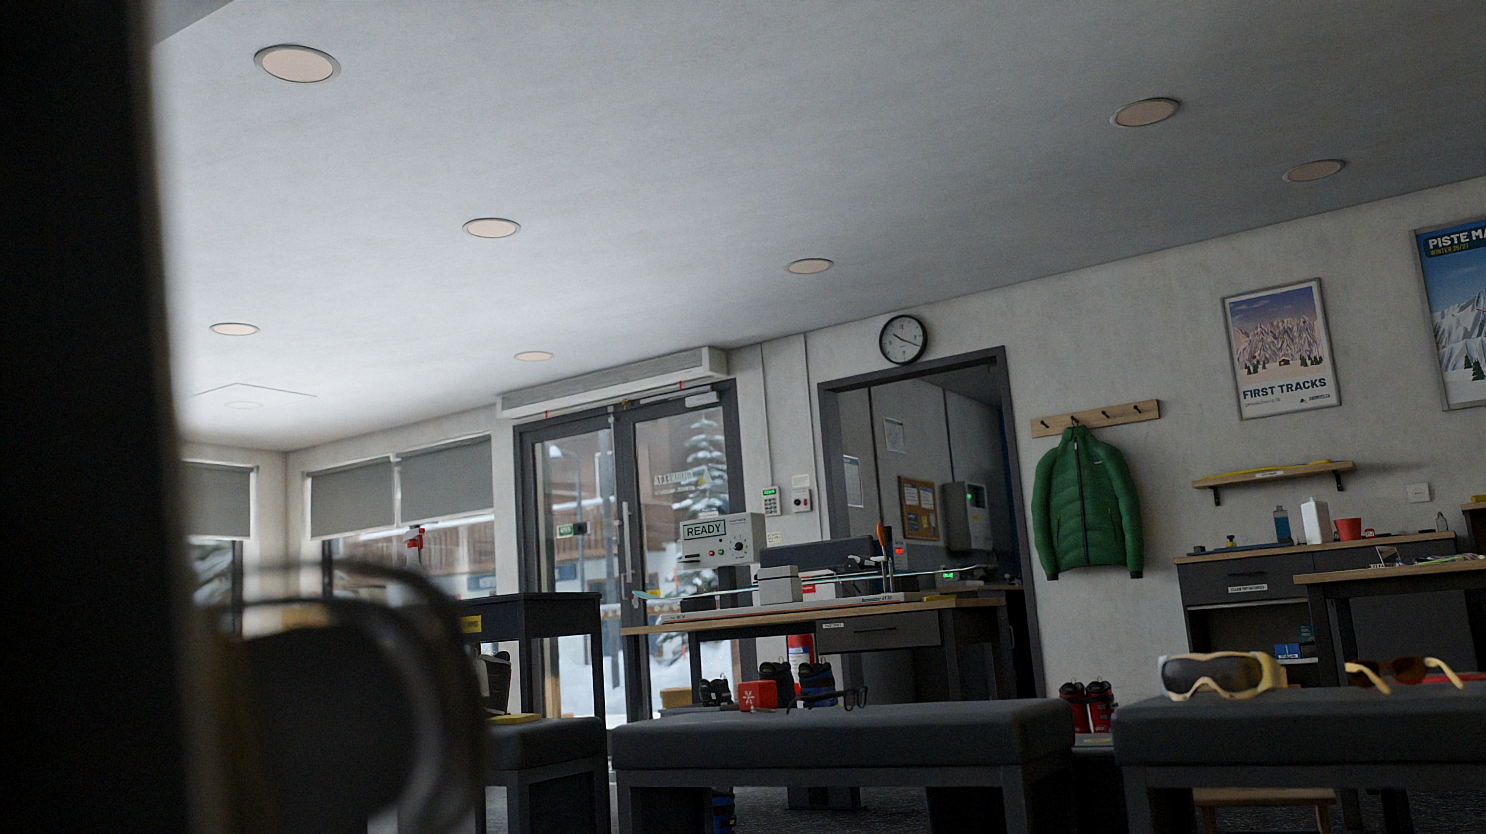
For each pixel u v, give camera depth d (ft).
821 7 11.251
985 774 7.377
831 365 22.740
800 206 16.384
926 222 17.406
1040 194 16.611
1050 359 20.400
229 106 12.322
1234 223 18.496
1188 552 18.790
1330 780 6.304
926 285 20.591
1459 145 15.949
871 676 23.615
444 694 1.764
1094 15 11.781
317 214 15.386
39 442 1.460
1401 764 6.137
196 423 27.185
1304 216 18.411
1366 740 6.206
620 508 25.234
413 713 1.742
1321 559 16.409
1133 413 19.458
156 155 1.354
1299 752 6.376
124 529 1.356
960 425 30.195
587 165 14.480
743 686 9.170
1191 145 15.262
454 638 1.585
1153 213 17.753
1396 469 17.358
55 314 1.449
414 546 12.551
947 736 7.506
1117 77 13.176
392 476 29.256
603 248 17.487
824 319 22.300
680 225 16.773
